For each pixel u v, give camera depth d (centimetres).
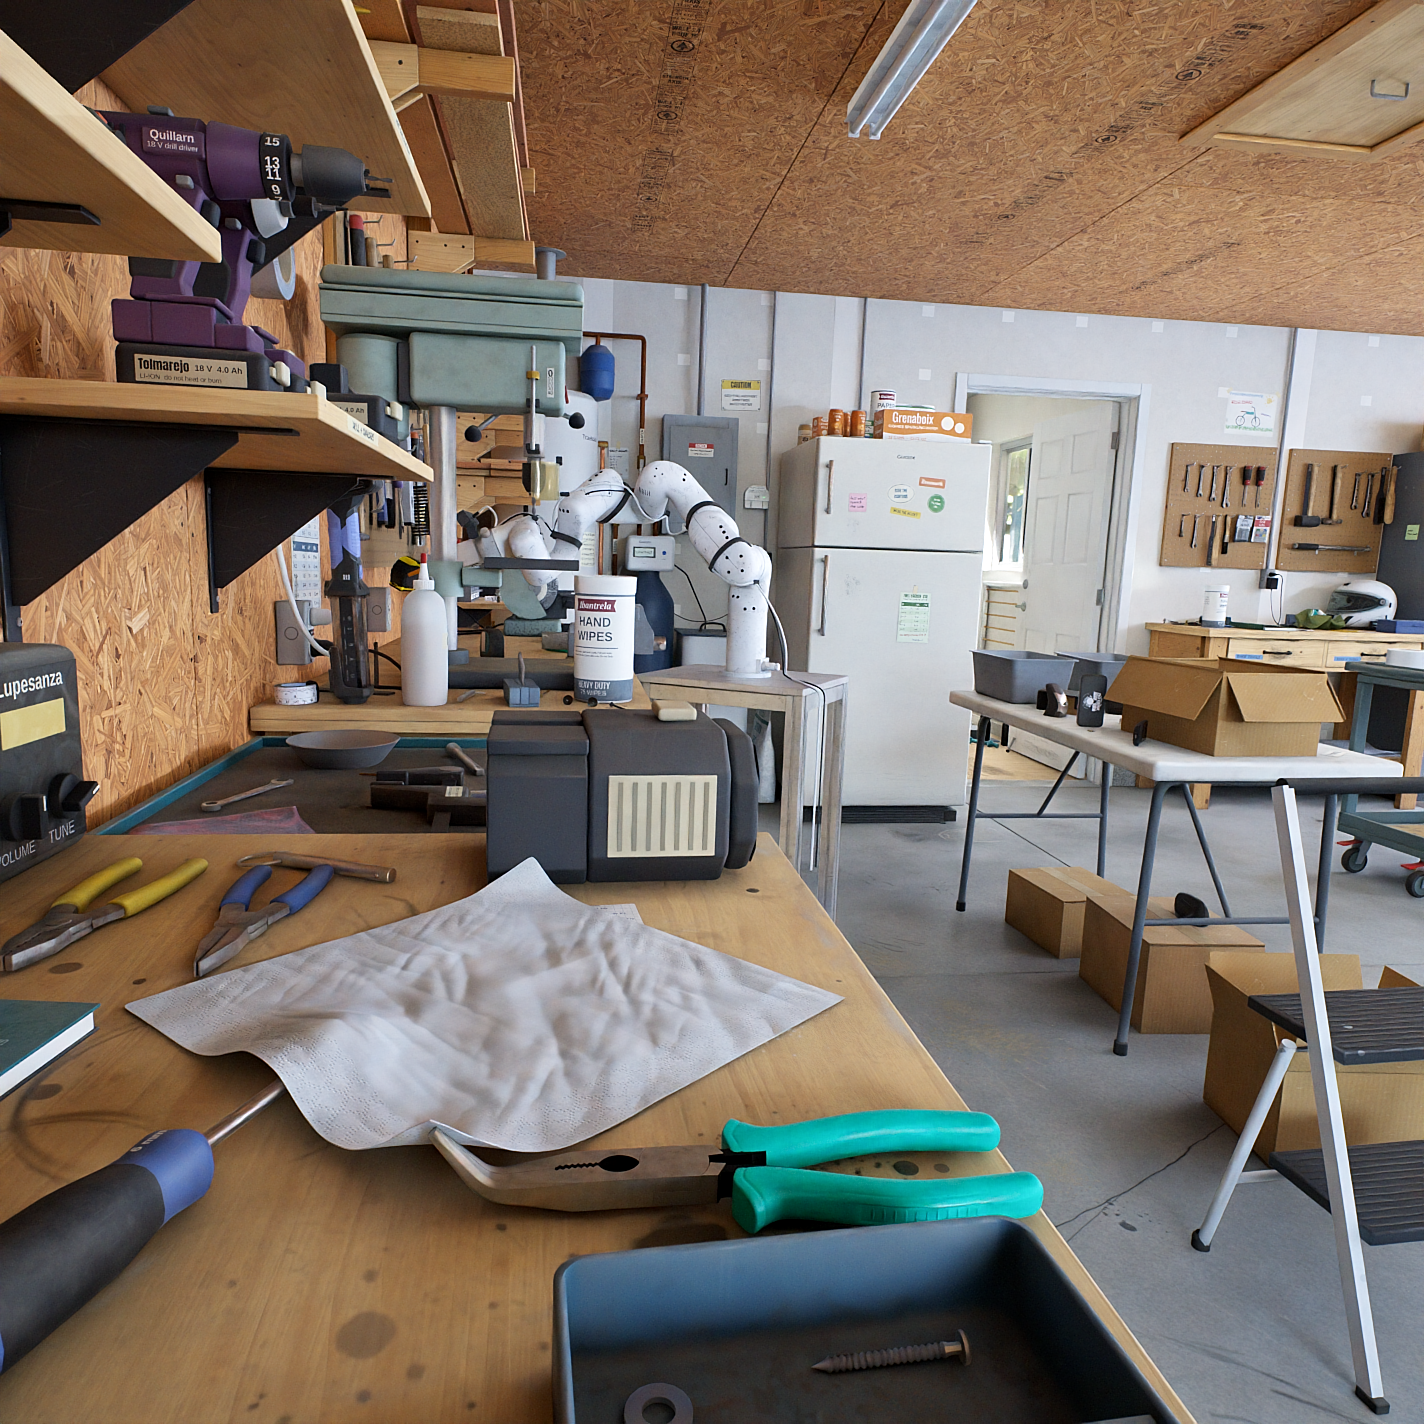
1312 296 462.7
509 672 179.4
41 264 91.0
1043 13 236.4
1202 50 250.7
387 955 51.9
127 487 85.7
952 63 260.9
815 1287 27.0
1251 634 485.3
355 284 169.7
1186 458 521.8
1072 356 507.6
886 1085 40.9
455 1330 27.3
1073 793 526.7
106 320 103.7
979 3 233.1
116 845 69.8
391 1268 29.6
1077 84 269.9
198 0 86.4
